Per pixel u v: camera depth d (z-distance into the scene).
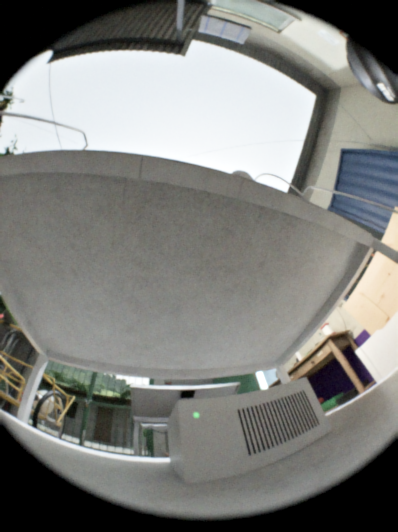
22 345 1.941
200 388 1.161
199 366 0.877
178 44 0.759
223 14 0.629
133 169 0.306
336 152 1.726
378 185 1.097
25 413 0.281
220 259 0.511
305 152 2.192
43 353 0.606
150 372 0.802
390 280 0.793
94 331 0.606
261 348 0.876
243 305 0.639
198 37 1.093
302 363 1.456
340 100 1.418
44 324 0.555
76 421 4.359
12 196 0.286
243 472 0.125
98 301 0.525
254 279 0.576
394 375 0.235
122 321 0.592
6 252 0.359
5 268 0.384
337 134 1.651
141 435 0.982
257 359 0.957
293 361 2.049
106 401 6.054
